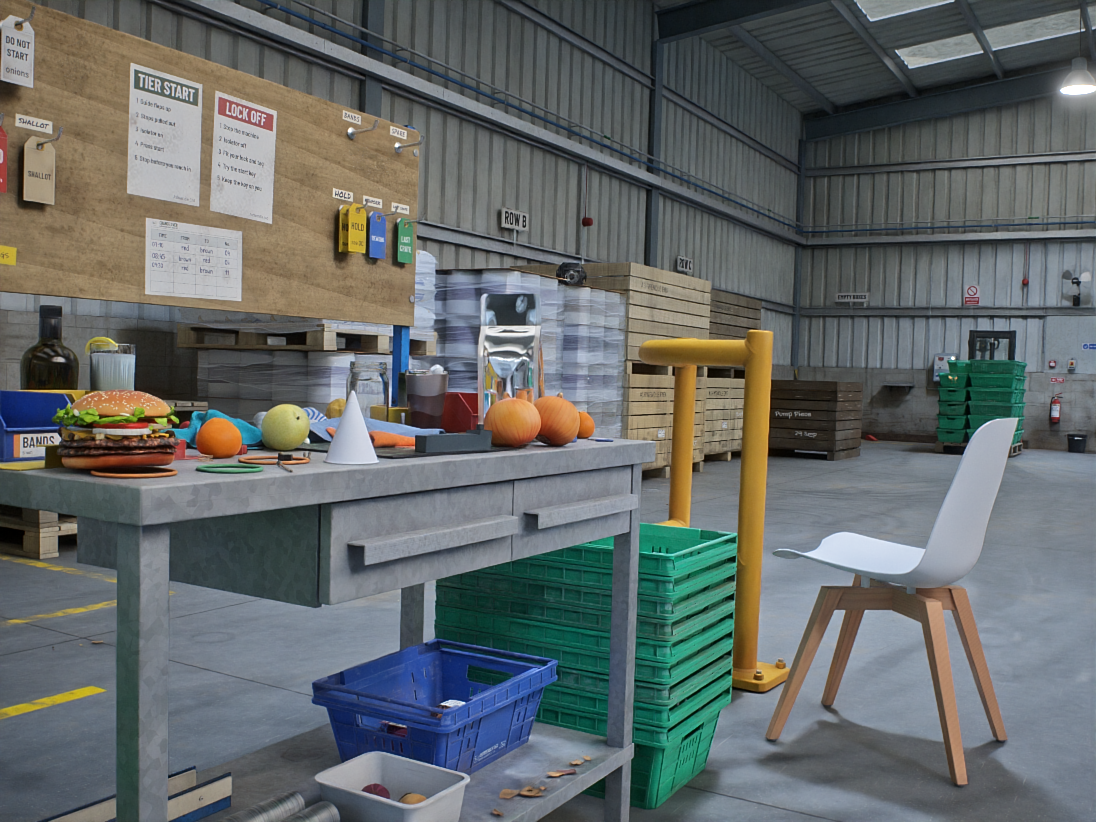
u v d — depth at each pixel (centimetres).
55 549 493.7
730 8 1260.9
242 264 191.8
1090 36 1477.5
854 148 1800.0
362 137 218.0
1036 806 232.2
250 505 117.4
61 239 160.2
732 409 1228.5
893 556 287.3
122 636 109.2
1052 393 1643.6
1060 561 570.0
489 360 191.9
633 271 908.7
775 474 1060.9
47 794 222.3
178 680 308.0
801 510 768.4
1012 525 716.3
